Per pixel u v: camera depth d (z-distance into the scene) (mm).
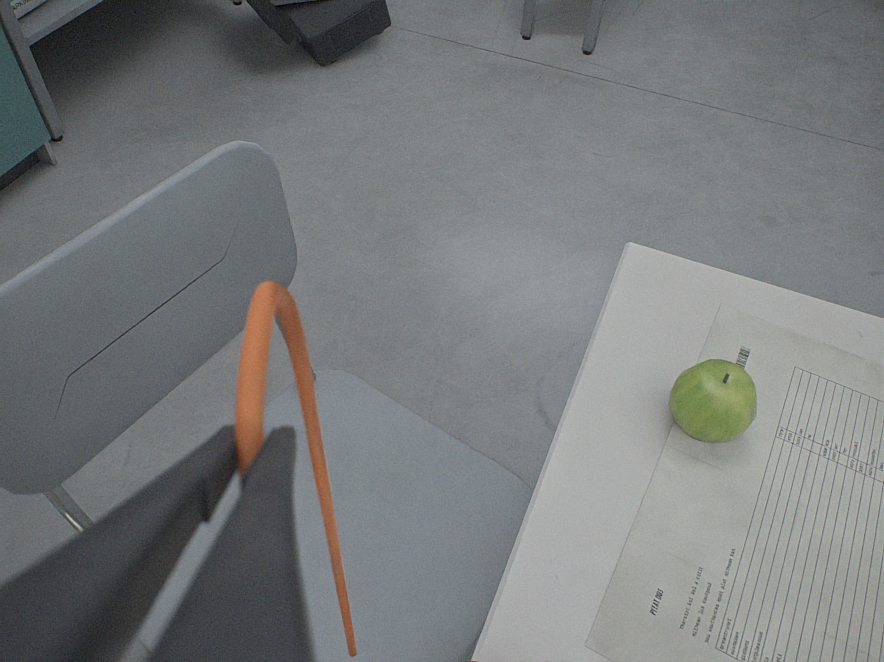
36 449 673
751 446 631
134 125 2141
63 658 79
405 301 1728
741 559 563
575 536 571
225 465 134
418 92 2317
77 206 1900
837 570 560
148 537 103
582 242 1888
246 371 141
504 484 921
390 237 1871
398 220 1915
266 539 101
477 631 803
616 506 589
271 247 835
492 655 510
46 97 1978
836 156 2182
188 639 79
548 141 2172
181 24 2538
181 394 1529
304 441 950
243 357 143
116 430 754
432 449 950
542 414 1533
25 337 618
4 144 1808
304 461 931
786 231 1949
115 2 2621
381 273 1785
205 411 1504
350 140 2136
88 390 699
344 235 1869
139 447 1443
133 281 690
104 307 674
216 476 129
